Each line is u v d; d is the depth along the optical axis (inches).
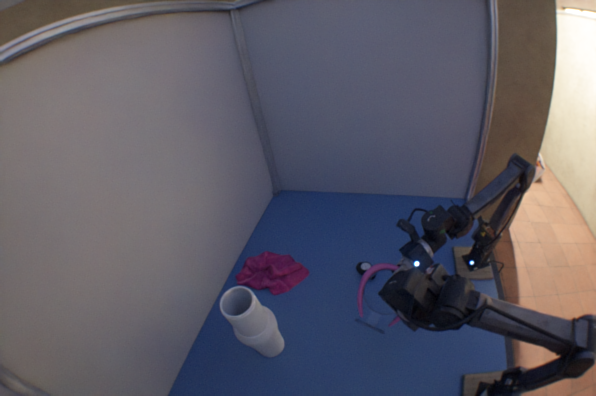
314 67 34.60
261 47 34.26
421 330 24.80
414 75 30.85
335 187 48.76
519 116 47.38
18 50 5.67
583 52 39.21
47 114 10.51
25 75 7.53
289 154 46.71
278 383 22.88
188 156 27.44
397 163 41.36
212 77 29.72
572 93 58.52
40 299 10.03
